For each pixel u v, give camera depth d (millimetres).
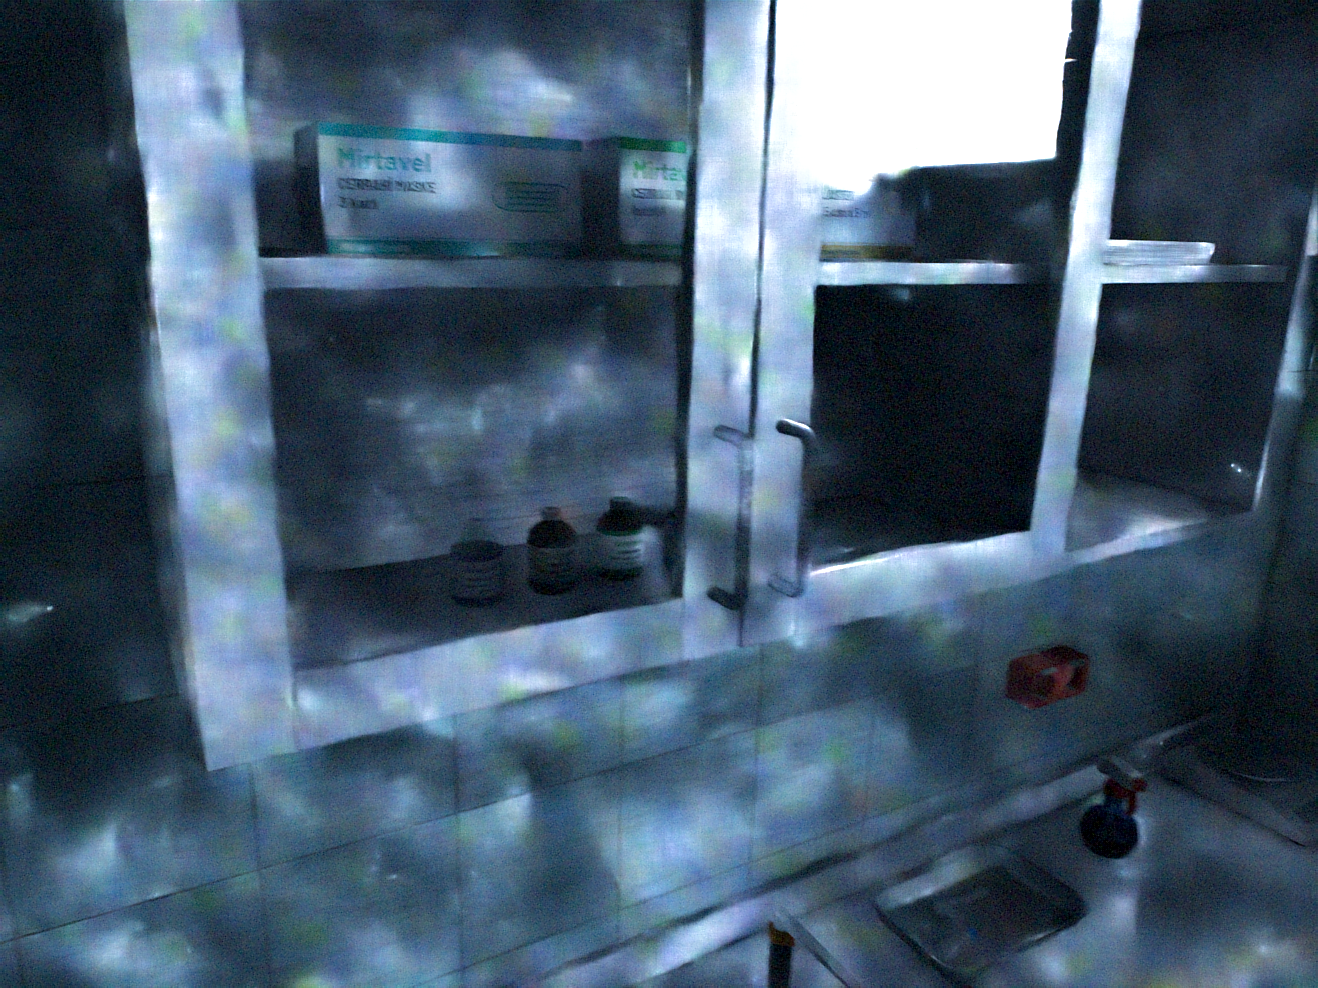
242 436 555
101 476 794
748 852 1288
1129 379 1309
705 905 1271
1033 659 1481
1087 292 901
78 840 853
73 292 754
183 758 882
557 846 1124
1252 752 1684
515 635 678
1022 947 1273
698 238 677
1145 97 1247
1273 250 1135
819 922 1331
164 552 669
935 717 1421
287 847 954
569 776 1109
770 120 684
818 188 718
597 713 1107
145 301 545
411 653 641
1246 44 1135
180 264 519
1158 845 1521
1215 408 1214
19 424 757
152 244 510
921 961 1264
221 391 544
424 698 653
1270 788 1596
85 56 729
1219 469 1218
